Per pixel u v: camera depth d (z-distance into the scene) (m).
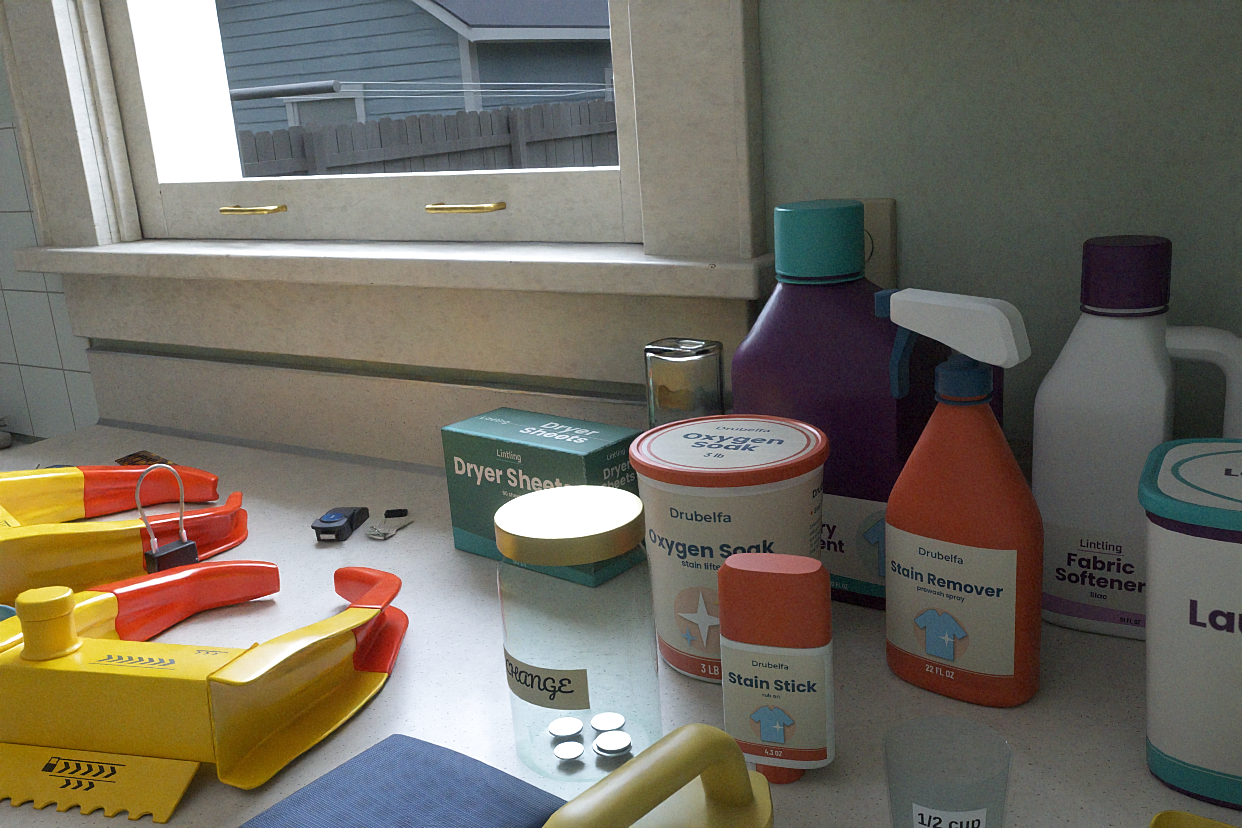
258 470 1.296
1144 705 0.702
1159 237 0.756
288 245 1.306
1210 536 0.565
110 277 1.462
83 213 1.453
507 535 0.637
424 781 0.649
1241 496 0.575
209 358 1.407
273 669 0.681
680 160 0.986
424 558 1.011
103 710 0.698
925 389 0.835
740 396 0.880
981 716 0.703
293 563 1.021
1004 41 0.842
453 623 0.881
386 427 1.263
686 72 0.961
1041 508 0.793
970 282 0.902
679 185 0.993
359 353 1.259
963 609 0.701
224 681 0.662
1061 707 0.707
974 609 0.697
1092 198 0.839
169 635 0.896
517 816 0.613
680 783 0.531
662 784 0.522
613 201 1.103
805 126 0.940
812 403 0.835
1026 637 0.696
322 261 1.192
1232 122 0.779
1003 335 0.657
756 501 0.717
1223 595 0.569
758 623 0.625
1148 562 0.603
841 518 0.846
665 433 0.801
